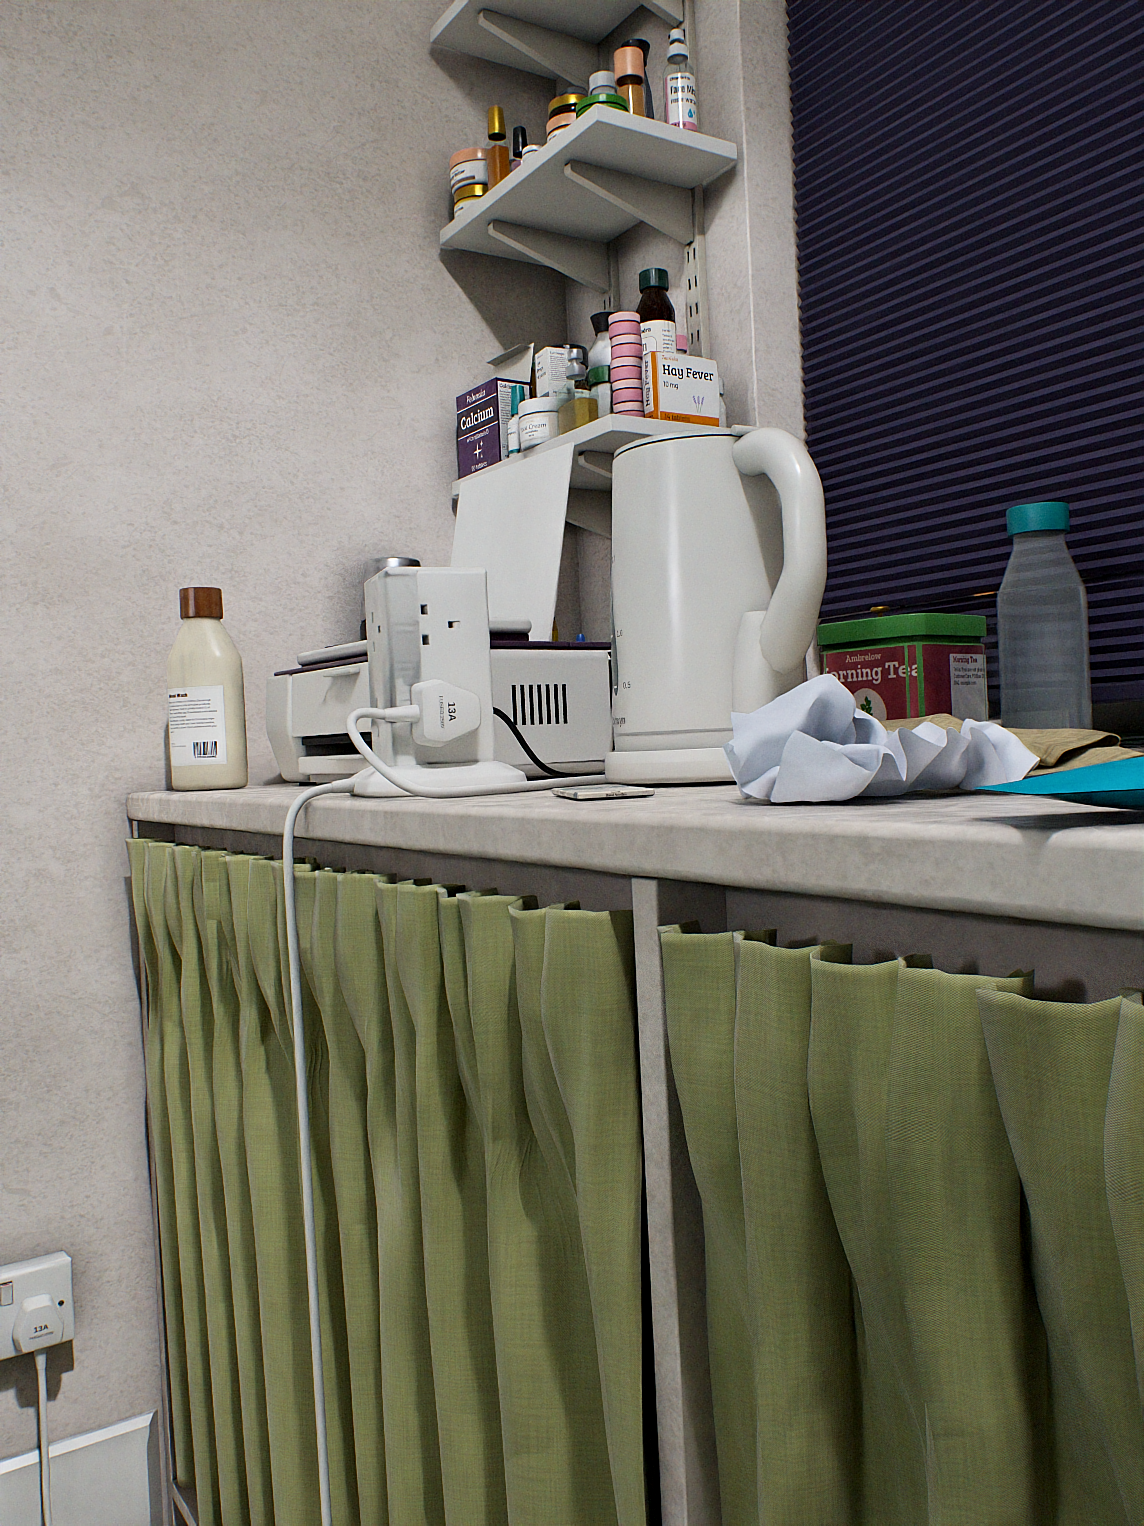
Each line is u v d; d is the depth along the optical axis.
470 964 0.684
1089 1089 0.365
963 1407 0.412
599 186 1.381
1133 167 1.043
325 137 1.517
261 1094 1.018
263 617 1.465
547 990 0.605
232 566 1.446
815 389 1.364
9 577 1.314
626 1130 0.590
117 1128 1.366
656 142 1.332
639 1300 0.583
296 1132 1.007
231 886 1.027
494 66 1.649
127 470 1.382
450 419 1.605
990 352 1.169
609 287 1.600
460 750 0.913
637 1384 0.581
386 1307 0.817
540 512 1.257
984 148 1.164
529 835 0.644
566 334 1.705
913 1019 0.416
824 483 1.361
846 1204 0.461
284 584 1.480
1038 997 0.441
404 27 1.577
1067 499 1.110
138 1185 1.377
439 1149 0.746
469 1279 0.746
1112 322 1.066
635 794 0.698
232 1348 1.152
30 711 1.324
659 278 1.382
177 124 1.419
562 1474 0.664
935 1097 0.414
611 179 1.390
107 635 1.368
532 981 0.629
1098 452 1.084
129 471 1.384
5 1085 1.305
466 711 0.889
